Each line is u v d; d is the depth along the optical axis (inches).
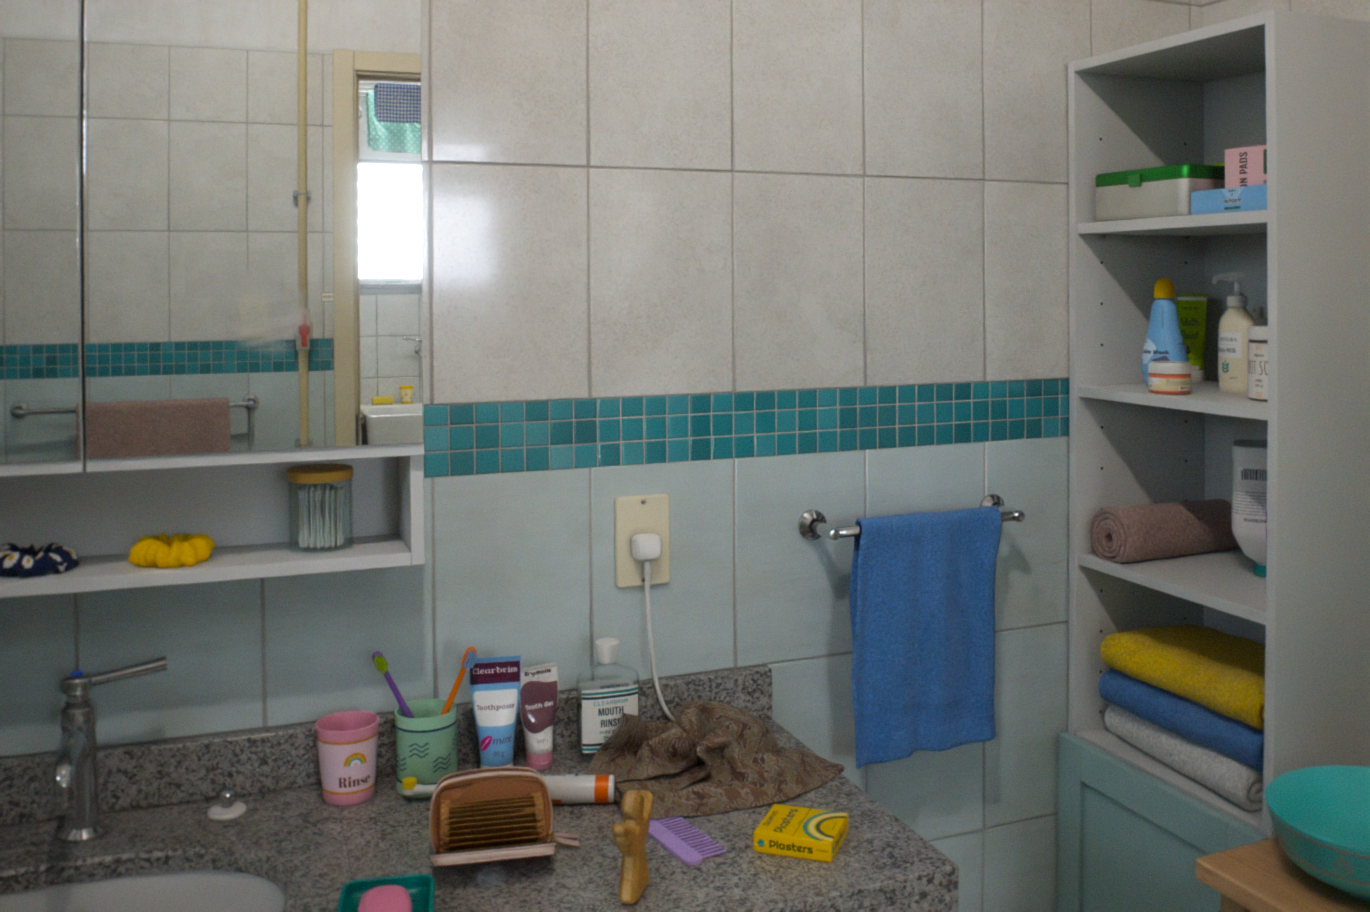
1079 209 74.34
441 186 60.36
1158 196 68.90
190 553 51.99
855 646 65.87
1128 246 75.82
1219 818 62.10
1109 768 70.17
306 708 57.94
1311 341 60.54
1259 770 62.99
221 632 56.47
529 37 62.01
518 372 61.89
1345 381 61.50
